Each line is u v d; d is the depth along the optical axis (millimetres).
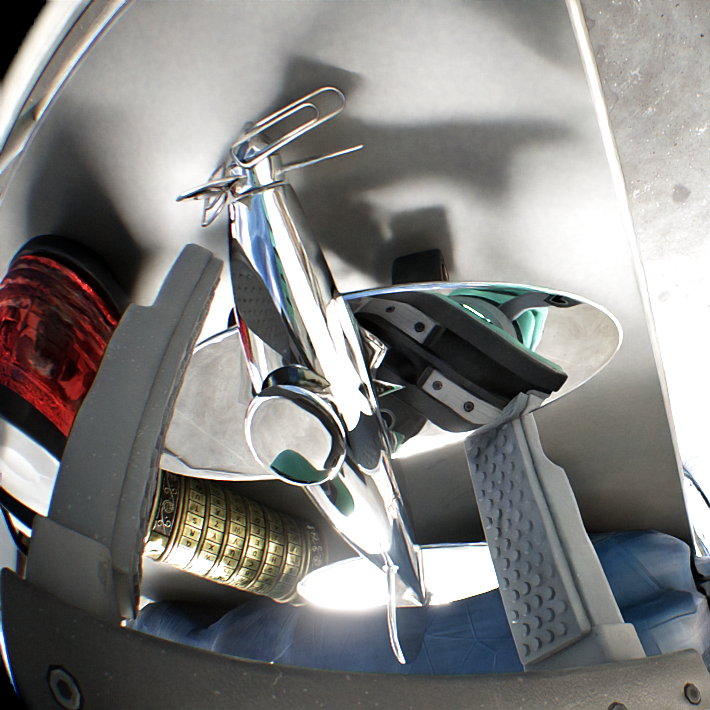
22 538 627
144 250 97
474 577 146
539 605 95
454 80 99
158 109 70
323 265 95
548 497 111
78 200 71
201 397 98
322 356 94
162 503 144
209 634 273
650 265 1189
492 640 211
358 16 78
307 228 91
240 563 179
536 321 113
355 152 105
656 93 825
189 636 268
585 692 59
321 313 93
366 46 85
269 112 87
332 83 89
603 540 247
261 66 77
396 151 109
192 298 66
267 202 80
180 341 59
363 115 98
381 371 108
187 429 100
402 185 118
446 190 123
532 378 119
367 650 213
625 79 789
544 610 95
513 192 130
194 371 95
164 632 269
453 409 117
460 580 146
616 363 206
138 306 54
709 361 1593
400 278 124
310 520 250
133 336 50
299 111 91
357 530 114
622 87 801
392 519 119
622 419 244
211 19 61
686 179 1007
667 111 862
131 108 65
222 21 63
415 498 256
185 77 69
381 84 94
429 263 126
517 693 52
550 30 95
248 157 75
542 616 94
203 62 68
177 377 57
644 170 964
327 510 109
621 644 89
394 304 103
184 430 99
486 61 98
